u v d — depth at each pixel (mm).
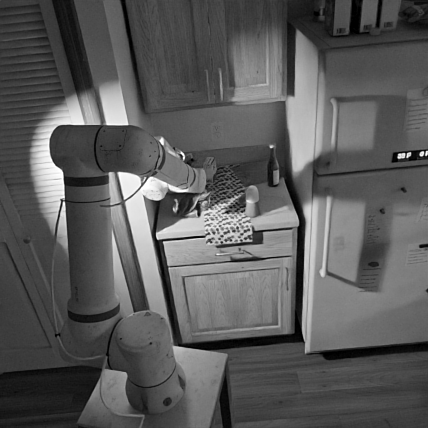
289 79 2089
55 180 1830
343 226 1854
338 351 2418
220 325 2336
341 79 1506
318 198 1772
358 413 2106
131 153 1136
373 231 1874
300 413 2132
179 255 2061
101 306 1276
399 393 2175
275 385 2274
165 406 1335
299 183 2086
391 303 2120
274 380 2300
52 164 1786
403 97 1550
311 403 2171
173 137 2396
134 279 2071
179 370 1399
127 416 1298
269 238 2025
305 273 2152
